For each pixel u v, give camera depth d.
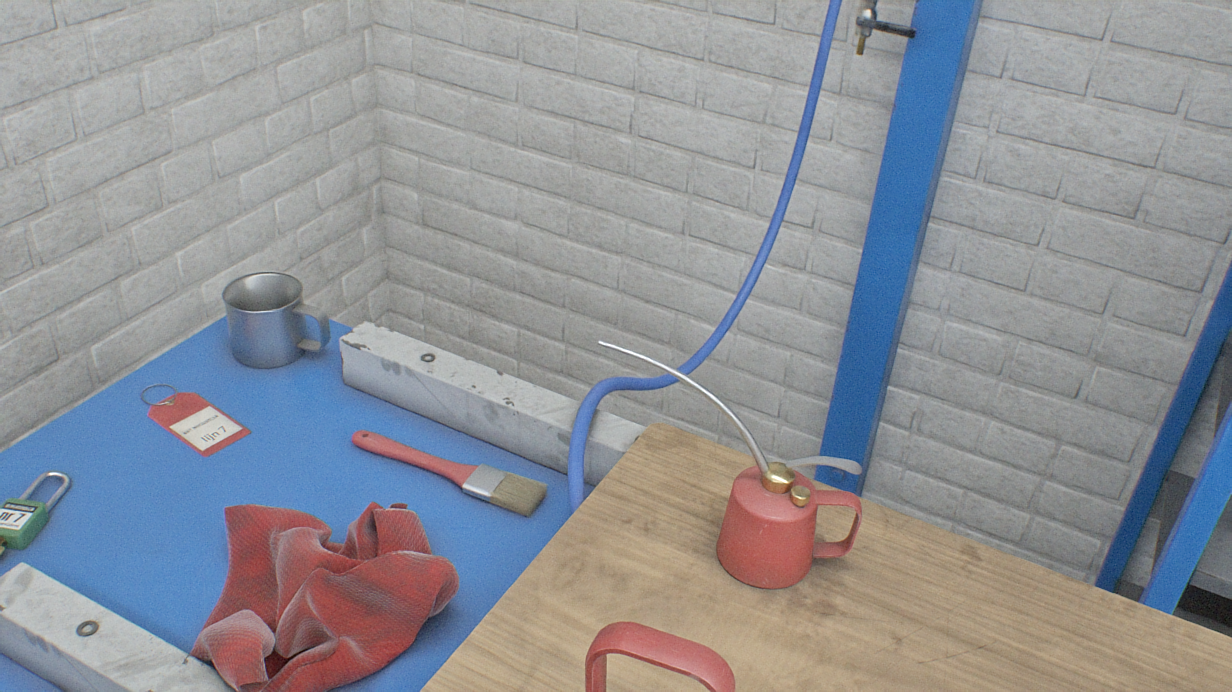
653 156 1.844
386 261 2.269
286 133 1.888
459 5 1.892
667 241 1.913
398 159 2.122
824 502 0.878
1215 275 1.508
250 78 1.777
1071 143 1.514
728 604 0.879
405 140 2.092
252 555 0.965
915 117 1.527
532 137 1.945
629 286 1.998
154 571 0.965
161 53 1.607
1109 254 1.559
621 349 0.833
